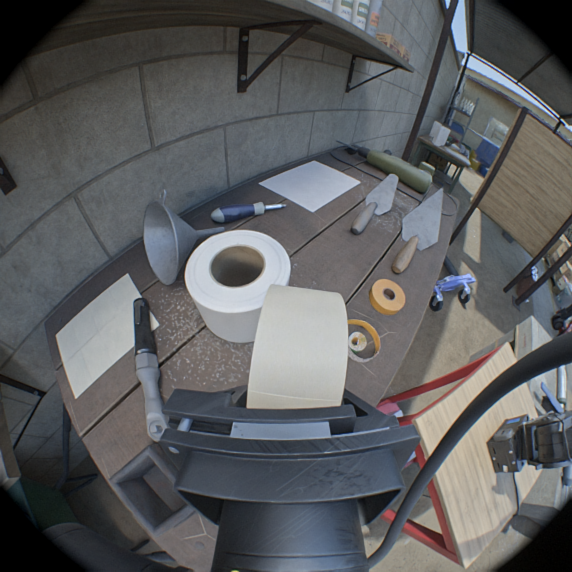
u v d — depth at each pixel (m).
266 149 0.655
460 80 1.973
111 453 0.207
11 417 0.234
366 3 0.200
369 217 0.532
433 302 1.436
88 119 0.213
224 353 0.342
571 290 1.471
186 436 0.068
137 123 0.305
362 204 0.630
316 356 0.112
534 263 1.278
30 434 0.304
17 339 0.252
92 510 0.445
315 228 0.537
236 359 0.338
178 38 0.215
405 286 0.458
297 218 0.553
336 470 0.059
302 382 0.108
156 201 0.331
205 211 0.546
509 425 0.244
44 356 0.344
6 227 0.168
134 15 0.094
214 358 0.335
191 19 0.167
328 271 0.460
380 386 0.328
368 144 1.210
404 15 0.469
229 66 0.349
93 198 0.326
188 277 0.293
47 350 0.351
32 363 0.306
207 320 0.316
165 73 0.264
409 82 1.034
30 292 0.266
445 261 1.664
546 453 0.115
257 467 0.061
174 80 0.291
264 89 0.472
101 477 0.600
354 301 0.423
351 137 1.004
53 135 0.173
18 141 0.120
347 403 0.122
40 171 0.188
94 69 0.152
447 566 0.355
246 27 0.263
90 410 0.237
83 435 0.211
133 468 0.157
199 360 0.329
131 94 0.247
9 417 0.227
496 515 0.145
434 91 1.571
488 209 1.473
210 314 0.285
